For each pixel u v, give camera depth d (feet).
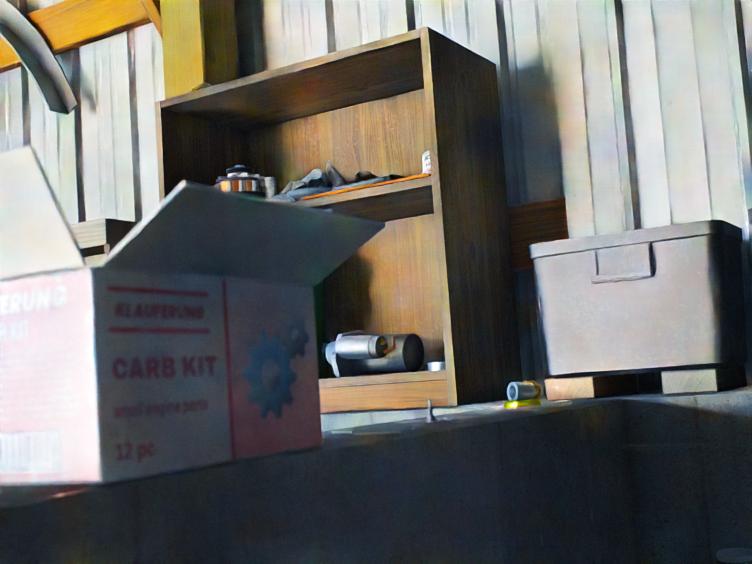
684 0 6.413
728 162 6.187
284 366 2.897
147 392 2.391
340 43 8.172
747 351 6.038
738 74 6.142
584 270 5.683
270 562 2.704
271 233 2.597
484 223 6.671
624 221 6.465
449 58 6.497
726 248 5.435
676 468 5.245
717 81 6.262
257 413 2.760
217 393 2.619
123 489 2.292
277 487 2.766
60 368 2.315
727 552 4.403
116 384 2.305
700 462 5.182
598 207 6.605
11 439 2.383
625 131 6.493
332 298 7.761
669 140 6.392
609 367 5.601
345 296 7.699
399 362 6.523
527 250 7.020
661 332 5.452
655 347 5.468
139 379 2.372
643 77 6.515
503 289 6.814
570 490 4.603
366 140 7.668
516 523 4.065
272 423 2.815
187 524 2.449
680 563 5.210
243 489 2.643
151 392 2.403
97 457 2.243
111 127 9.427
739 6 6.213
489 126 6.922
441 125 6.287
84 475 2.260
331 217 2.706
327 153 7.853
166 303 2.485
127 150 9.300
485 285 6.576
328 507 2.961
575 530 4.601
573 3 6.815
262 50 8.592
